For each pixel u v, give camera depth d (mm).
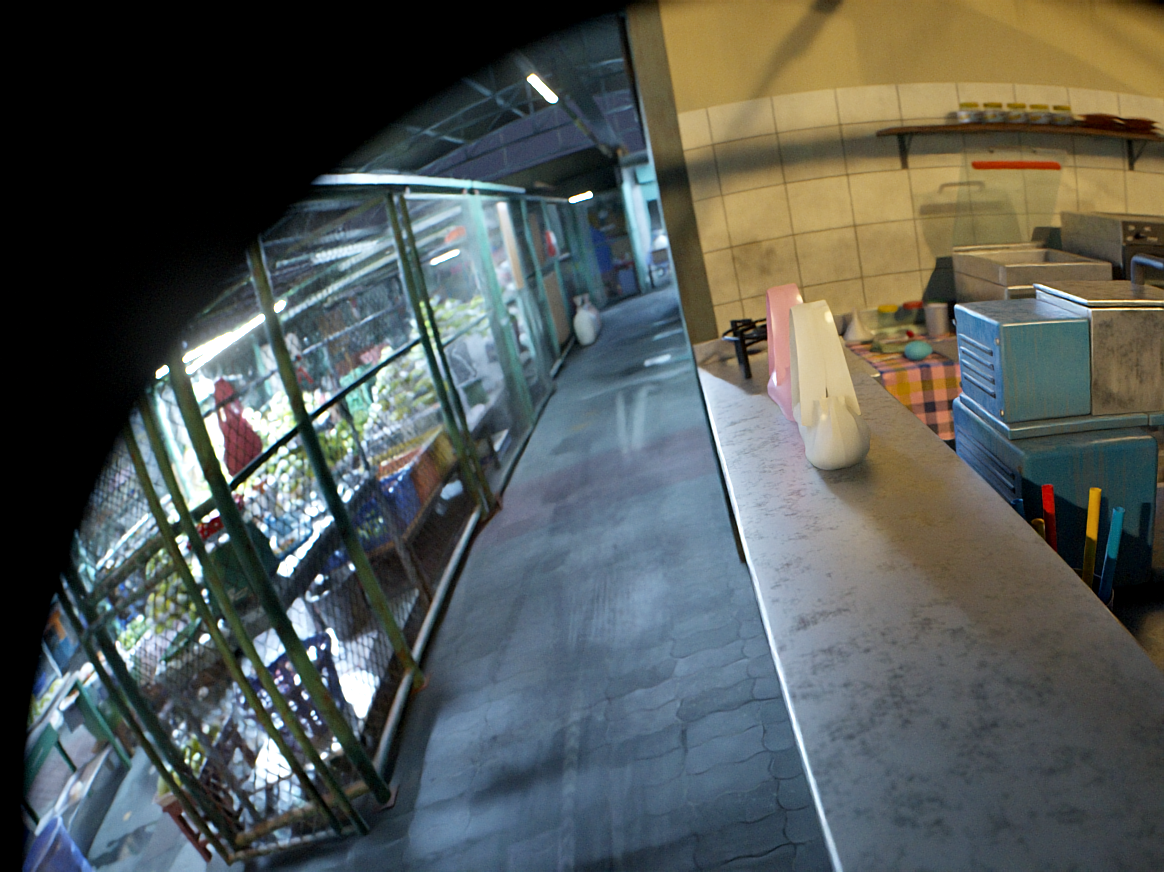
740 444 719
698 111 1519
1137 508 775
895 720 406
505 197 4126
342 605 2546
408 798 2161
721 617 2559
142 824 2404
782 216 1887
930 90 1611
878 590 492
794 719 417
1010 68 1566
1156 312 647
